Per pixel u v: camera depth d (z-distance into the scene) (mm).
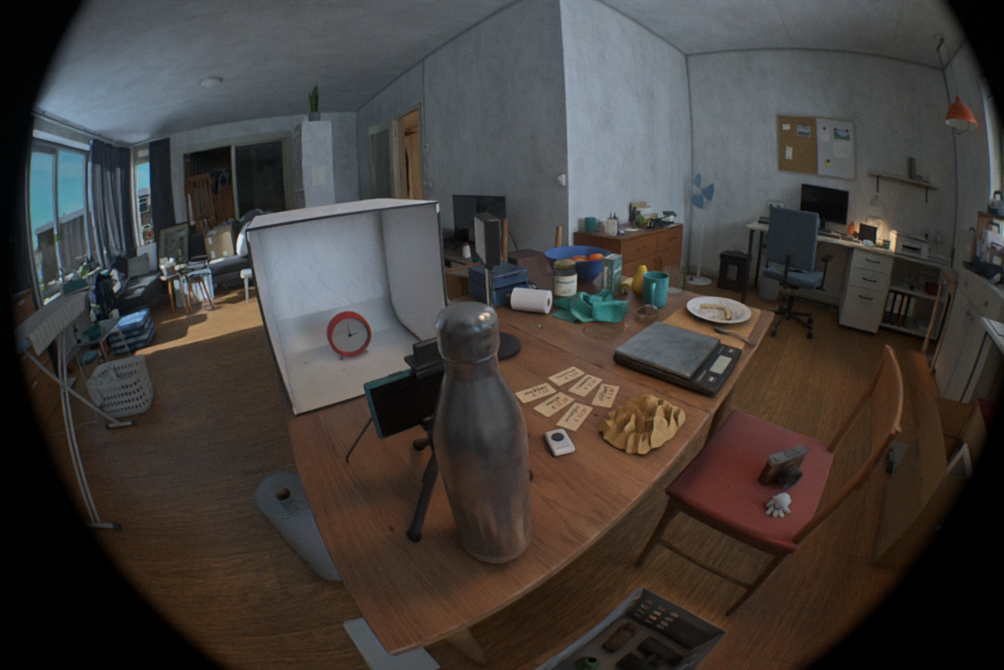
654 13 2320
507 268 1112
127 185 2990
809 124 2373
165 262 2609
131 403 1013
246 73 2664
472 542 266
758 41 2371
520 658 447
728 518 505
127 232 3055
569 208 2350
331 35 2438
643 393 595
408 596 225
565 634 528
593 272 1189
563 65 2109
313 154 3290
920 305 1551
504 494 245
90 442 537
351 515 330
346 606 557
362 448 463
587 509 356
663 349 687
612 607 606
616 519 336
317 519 310
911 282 1620
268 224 458
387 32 2652
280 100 4082
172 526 518
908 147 1483
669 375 611
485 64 2731
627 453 449
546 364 725
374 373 683
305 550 595
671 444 452
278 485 697
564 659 415
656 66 2849
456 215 3019
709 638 328
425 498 332
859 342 1723
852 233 2103
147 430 966
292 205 5456
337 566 245
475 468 232
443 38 3003
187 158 4588
